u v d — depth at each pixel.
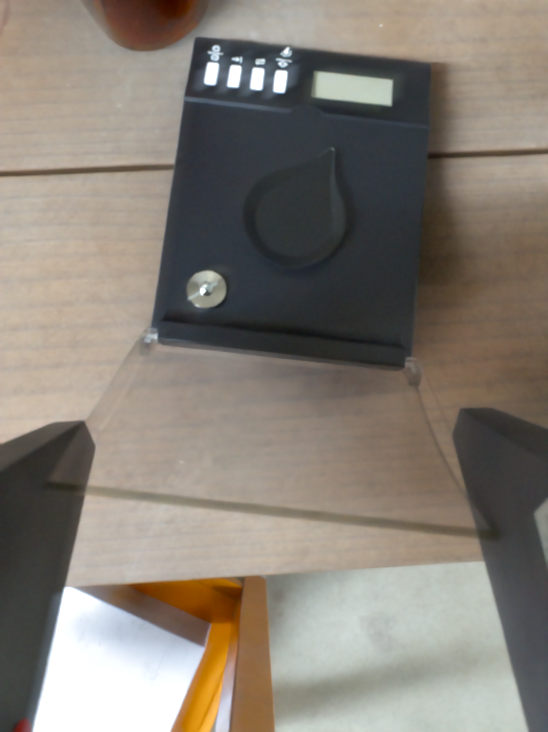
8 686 0.090
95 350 0.195
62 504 0.113
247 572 0.186
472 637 1.041
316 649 1.032
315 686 1.023
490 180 0.207
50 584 0.106
